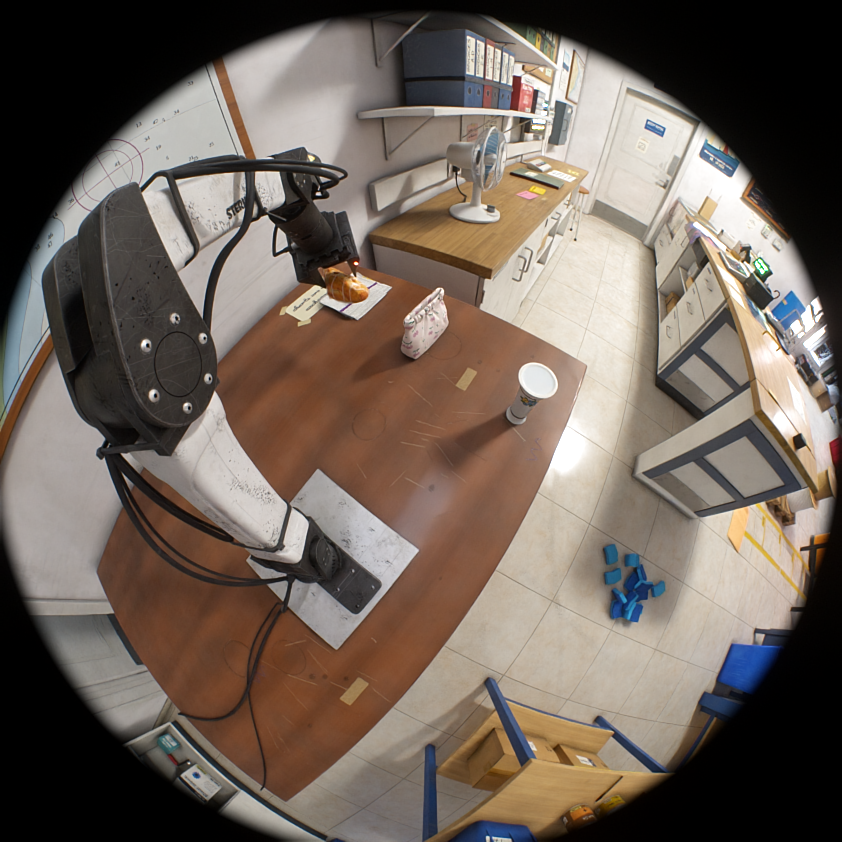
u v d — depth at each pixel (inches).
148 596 14.22
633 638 36.92
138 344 2.90
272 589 14.87
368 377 20.94
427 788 19.45
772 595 28.49
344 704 12.03
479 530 16.36
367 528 16.37
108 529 16.24
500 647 40.30
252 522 7.61
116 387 2.90
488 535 16.21
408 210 32.81
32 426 6.93
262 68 5.97
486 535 16.21
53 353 7.41
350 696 12.31
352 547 15.94
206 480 5.60
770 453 18.84
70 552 11.40
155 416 3.45
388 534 16.19
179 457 4.59
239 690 11.88
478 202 29.52
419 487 17.59
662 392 58.88
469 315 23.10
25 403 5.99
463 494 17.28
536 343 21.70
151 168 6.66
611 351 64.33
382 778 27.69
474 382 20.37
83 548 13.08
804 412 16.35
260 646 13.31
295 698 12.04
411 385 20.48
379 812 22.08
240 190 5.12
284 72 7.38
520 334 22.12
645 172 62.34
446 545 16.12
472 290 30.16
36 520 7.64
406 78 13.46
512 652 39.66
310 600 14.65
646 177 64.26
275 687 12.30
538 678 36.75
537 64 15.93
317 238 12.03
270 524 8.68
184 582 15.03
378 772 28.53
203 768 20.37
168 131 5.48
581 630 39.75
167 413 3.75
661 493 47.16
